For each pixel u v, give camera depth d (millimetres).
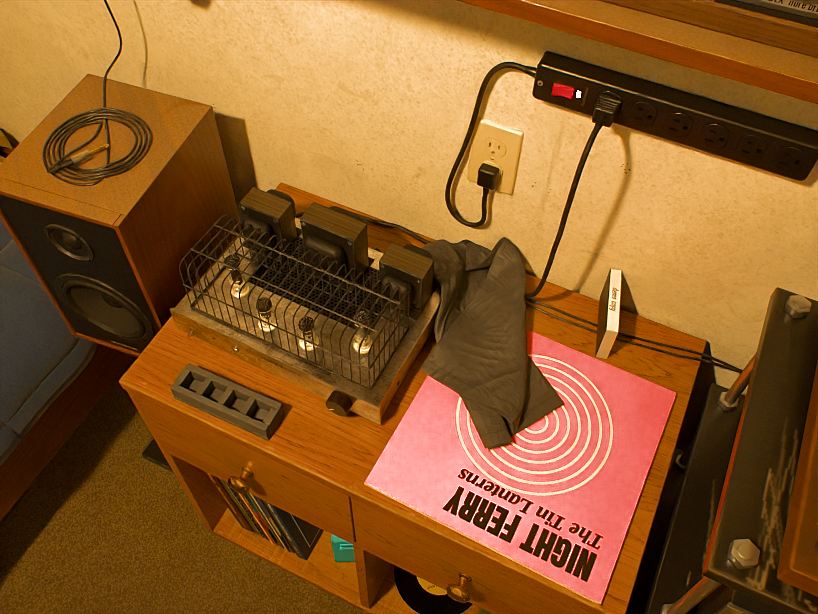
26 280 1345
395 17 939
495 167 1038
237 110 1210
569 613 944
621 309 1137
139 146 1048
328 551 1508
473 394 1027
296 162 1242
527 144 997
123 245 998
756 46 599
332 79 1066
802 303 845
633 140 918
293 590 1587
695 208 953
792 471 743
